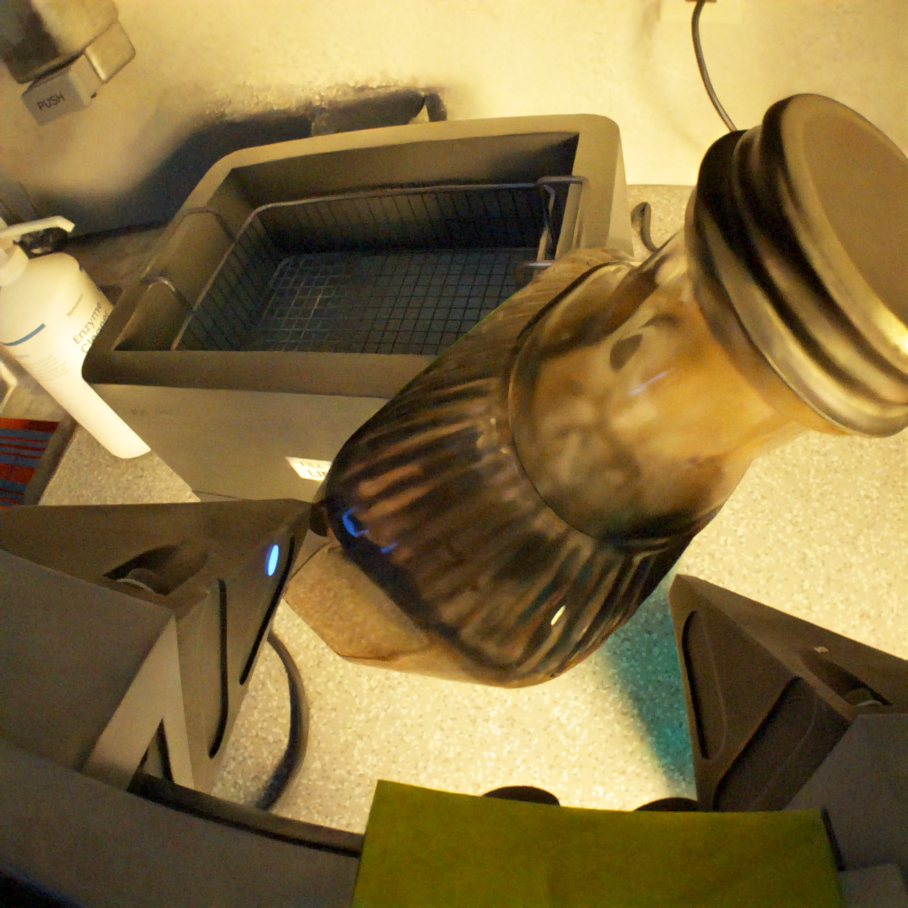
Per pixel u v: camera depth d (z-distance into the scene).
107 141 0.708
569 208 0.300
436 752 0.368
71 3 0.473
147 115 0.663
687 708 0.100
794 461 0.409
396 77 0.571
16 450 0.902
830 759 0.058
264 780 0.380
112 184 0.773
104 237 0.838
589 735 0.352
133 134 0.692
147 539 0.078
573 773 0.341
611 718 0.354
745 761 0.077
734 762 0.079
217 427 0.327
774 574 0.372
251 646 0.094
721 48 0.458
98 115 0.672
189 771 0.066
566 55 0.510
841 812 0.052
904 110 0.431
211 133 0.673
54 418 0.917
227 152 0.694
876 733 0.053
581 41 0.494
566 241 0.288
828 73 0.437
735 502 0.406
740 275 0.052
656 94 0.517
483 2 0.484
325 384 0.276
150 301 0.361
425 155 0.375
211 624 0.071
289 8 0.523
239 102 0.630
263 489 0.381
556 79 0.533
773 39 0.432
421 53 0.543
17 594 0.052
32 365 0.462
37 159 0.753
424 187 0.395
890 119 0.445
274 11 0.528
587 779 0.337
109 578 0.062
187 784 0.065
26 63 0.503
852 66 0.421
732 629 0.093
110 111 0.665
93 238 0.849
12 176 0.790
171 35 0.564
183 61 0.592
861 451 0.397
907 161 0.055
